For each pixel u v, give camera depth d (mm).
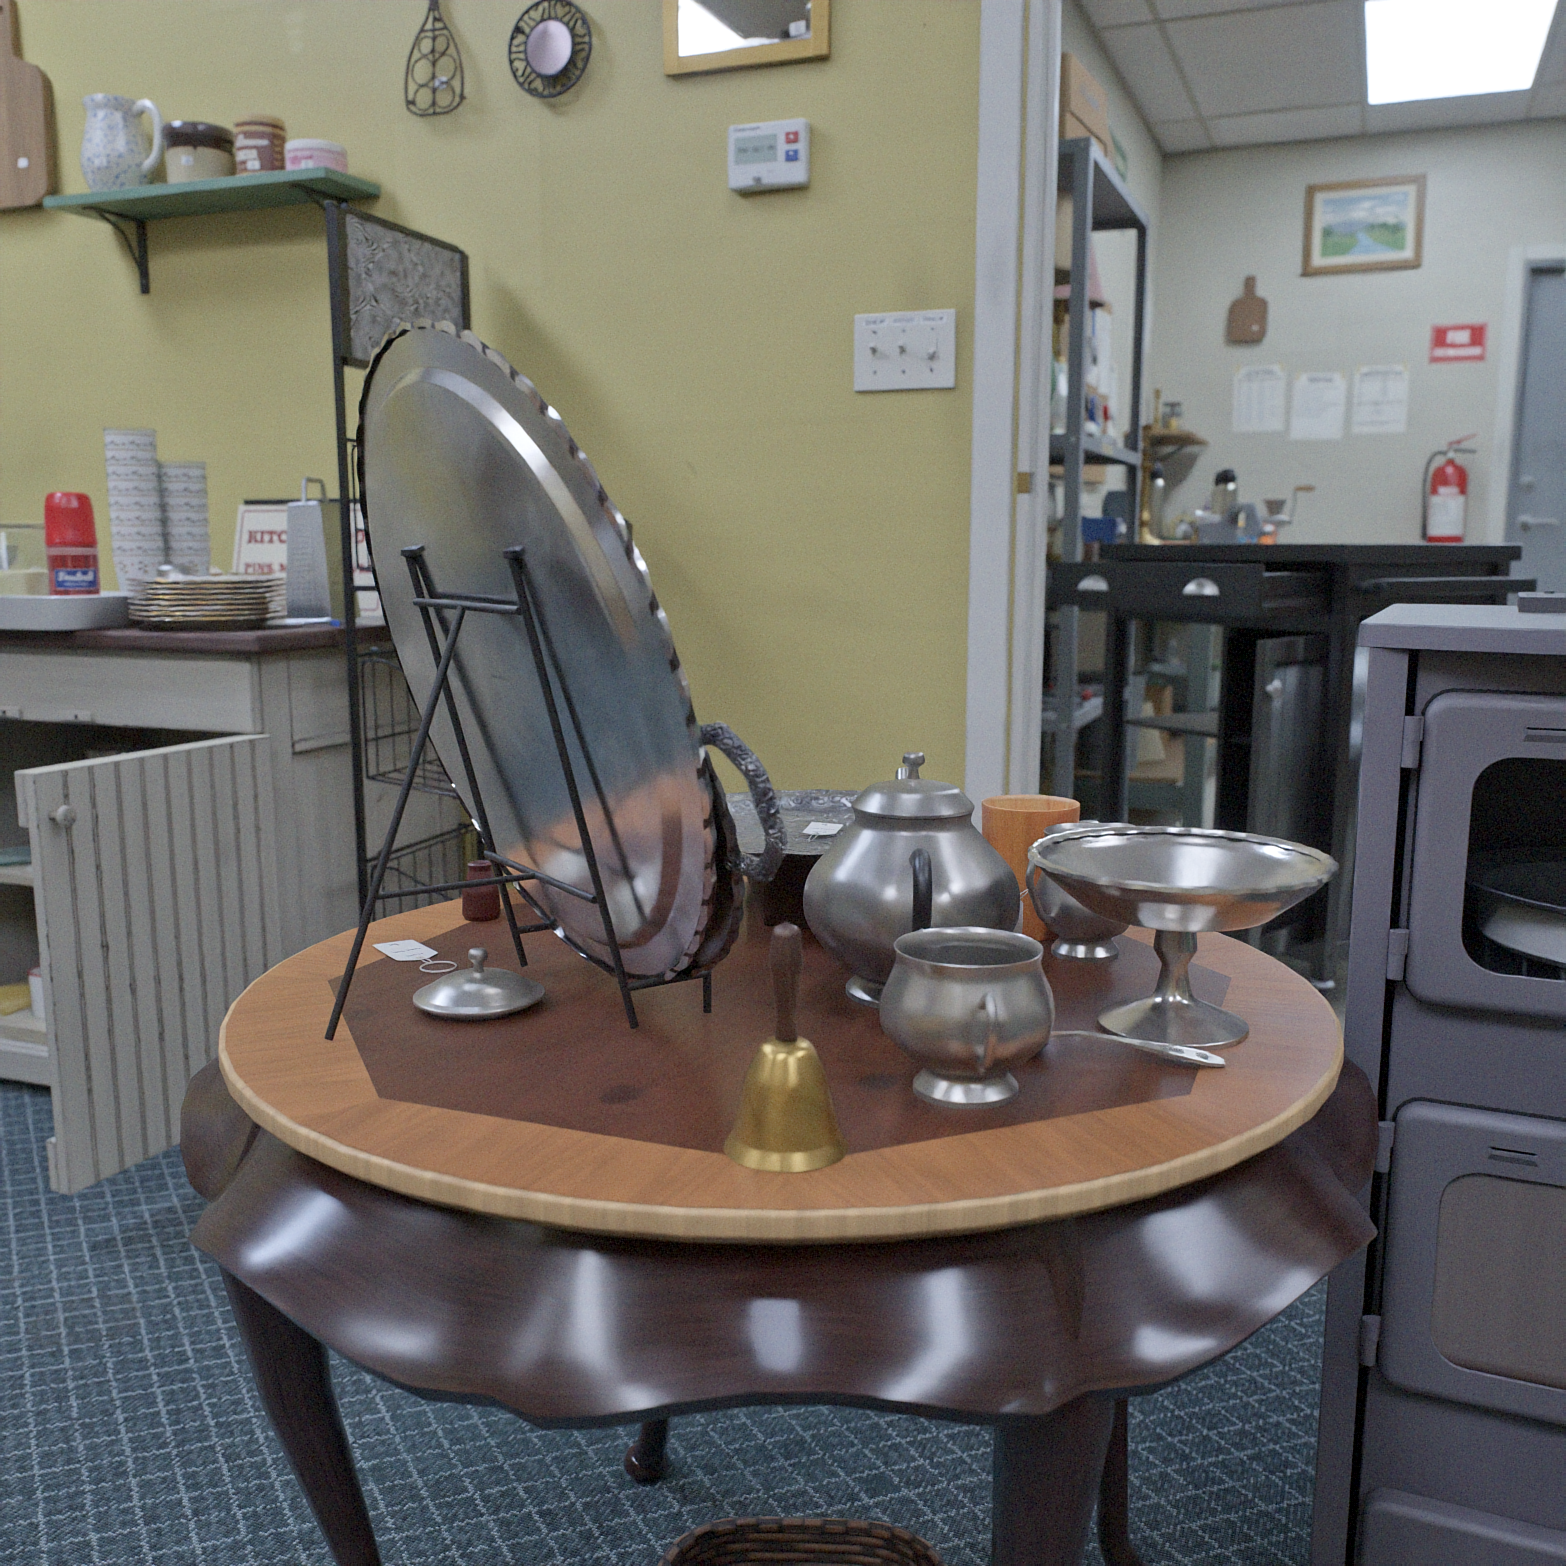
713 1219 699
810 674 2423
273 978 1073
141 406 2845
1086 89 3484
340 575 2482
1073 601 3156
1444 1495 1219
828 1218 699
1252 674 3102
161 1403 1596
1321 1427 1239
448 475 904
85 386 2888
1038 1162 754
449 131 2513
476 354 835
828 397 2340
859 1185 727
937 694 2349
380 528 1039
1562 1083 1134
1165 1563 1346
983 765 2324
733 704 2482
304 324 2680
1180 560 3390
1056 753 3538
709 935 917
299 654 2264
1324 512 6544
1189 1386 1629
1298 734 2776
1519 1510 1195
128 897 1974
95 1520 1405
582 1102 835
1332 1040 940
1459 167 6148
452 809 2668
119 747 2885
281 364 2711
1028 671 2324
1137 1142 780
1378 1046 1173
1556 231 6056
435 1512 1417
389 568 1056
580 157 2432
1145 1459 1499
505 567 887
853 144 2264
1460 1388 1180
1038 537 2300
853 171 2270
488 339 2546
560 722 908
